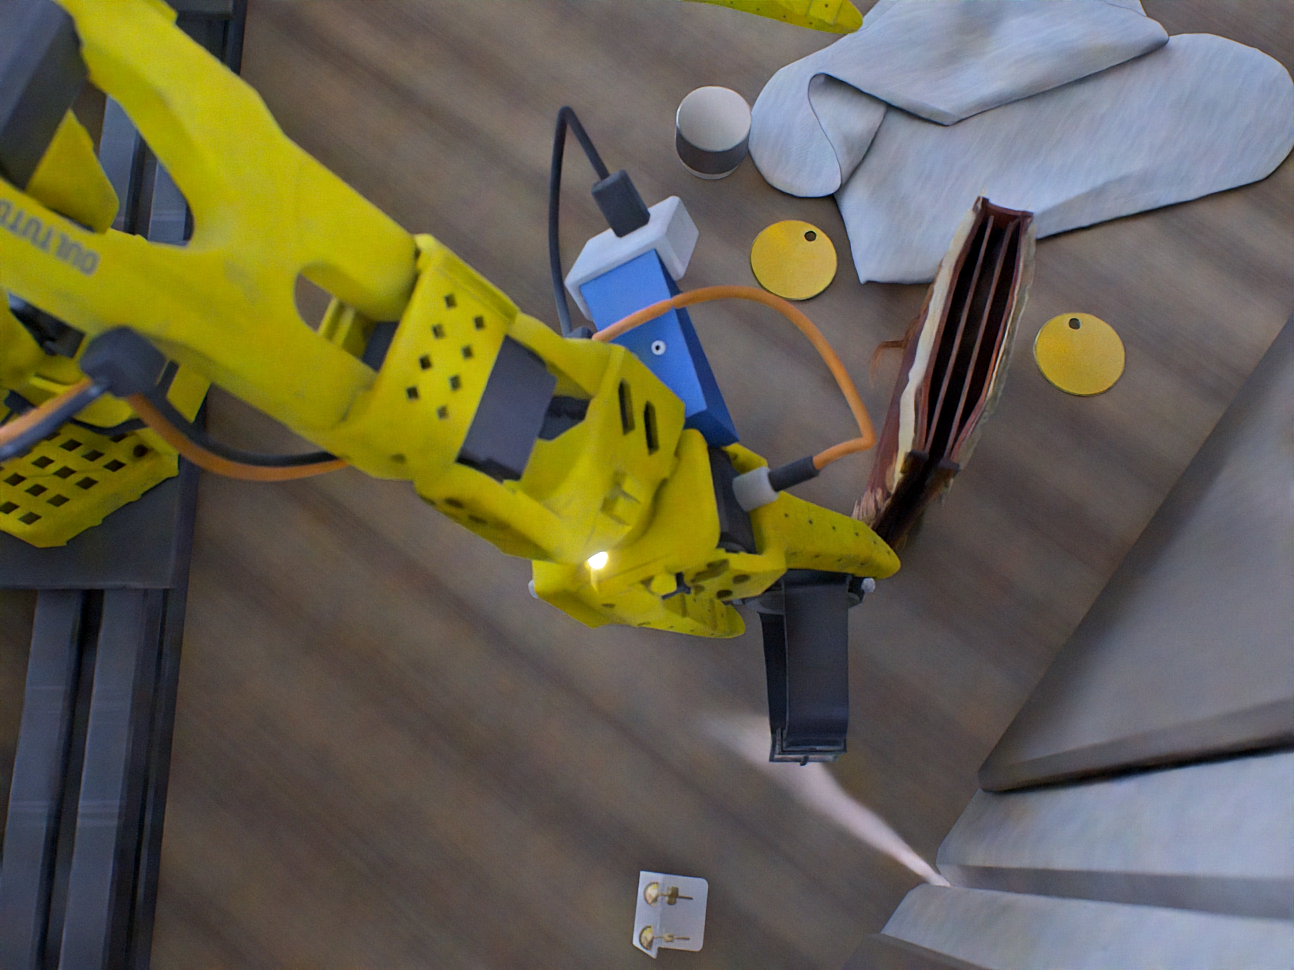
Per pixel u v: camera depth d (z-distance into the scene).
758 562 0.360
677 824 0.449
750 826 0.449
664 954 0.436
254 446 0.492
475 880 0.443
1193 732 0.258
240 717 0.460
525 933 0.438
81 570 0.429
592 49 0.548
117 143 0.487
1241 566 0.303
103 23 0.231
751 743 0.458
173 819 0.449
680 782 0.454
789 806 0.451
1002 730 0.460
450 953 0.436
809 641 0.396
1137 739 0.287
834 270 0.515
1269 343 0.507
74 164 0.307
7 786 0.452
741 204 0.525
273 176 0.259
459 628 0.470
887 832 0.449
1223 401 0.499
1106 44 0.536
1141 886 0.267
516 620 0.471
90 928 0.400
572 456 0.329
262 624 0.471
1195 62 0.544
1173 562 0.371
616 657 0.467
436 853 0.446
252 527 0.482
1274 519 0.304
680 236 0.375
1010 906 0.322
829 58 0.541
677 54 0.547
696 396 0.361
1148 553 0.412
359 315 0.300
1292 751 0.229
